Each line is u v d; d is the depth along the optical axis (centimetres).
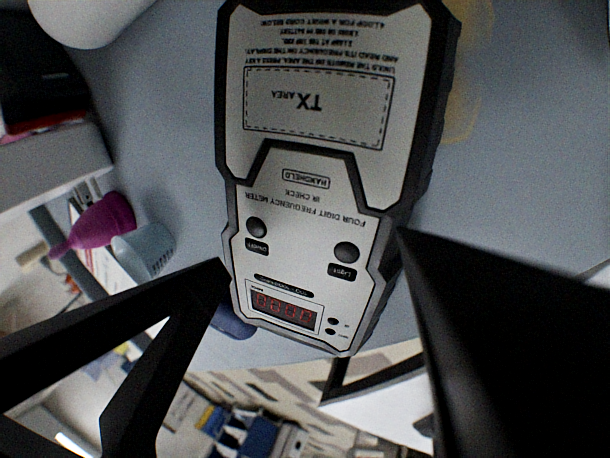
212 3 7.5
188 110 10.6
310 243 8.1
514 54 5.3
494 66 5.8
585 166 5.9
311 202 7.3
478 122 7.0
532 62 5.2
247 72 5.8
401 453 178.1
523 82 5.6
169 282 5.8
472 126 7.1
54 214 27.8
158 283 5.6
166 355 5.3
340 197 6.9
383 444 238.0
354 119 5.6
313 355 17.9
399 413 37.9
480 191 8.1
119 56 10.0
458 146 7.6
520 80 5.7
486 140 7.1
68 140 10.2
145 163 13.5
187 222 14.8
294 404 315.6
